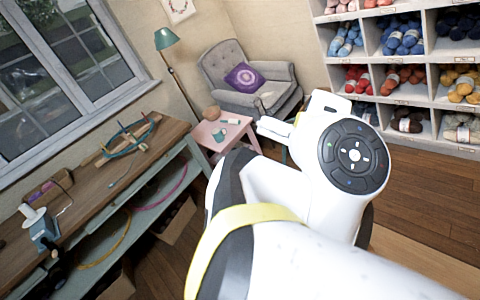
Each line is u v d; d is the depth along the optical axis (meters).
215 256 0.120
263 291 0.096
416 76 1.636
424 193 1.455
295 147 0.339
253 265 0.106
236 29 2.804
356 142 0.232
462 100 1.422
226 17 2.755
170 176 1.898
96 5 1.922
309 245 0.110
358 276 0.088
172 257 1.722
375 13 1.392
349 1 1.505
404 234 1.318
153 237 1.932
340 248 0.110
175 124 1.783
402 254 0.626
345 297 0.081
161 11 2.226
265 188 0.259
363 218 0.250
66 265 1.533
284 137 0.429
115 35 2.023
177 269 1.633
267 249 0.111
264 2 2.330
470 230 1.227
